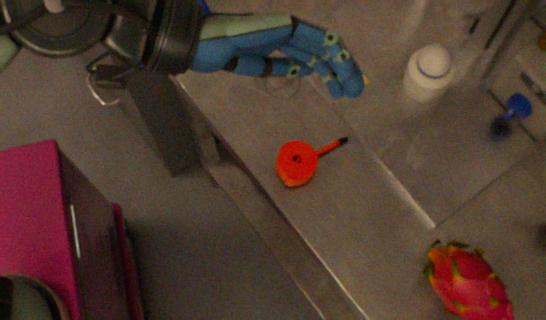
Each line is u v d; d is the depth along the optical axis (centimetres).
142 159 182.0
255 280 171.1
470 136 85.8
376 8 91.6
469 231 83.9
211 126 92.5
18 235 113.9
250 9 94.4
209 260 173.4
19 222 114.5
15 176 116.7
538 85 76.6
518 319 80.6
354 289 83.3
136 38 46.4
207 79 92.2
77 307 110.0
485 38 86.3
